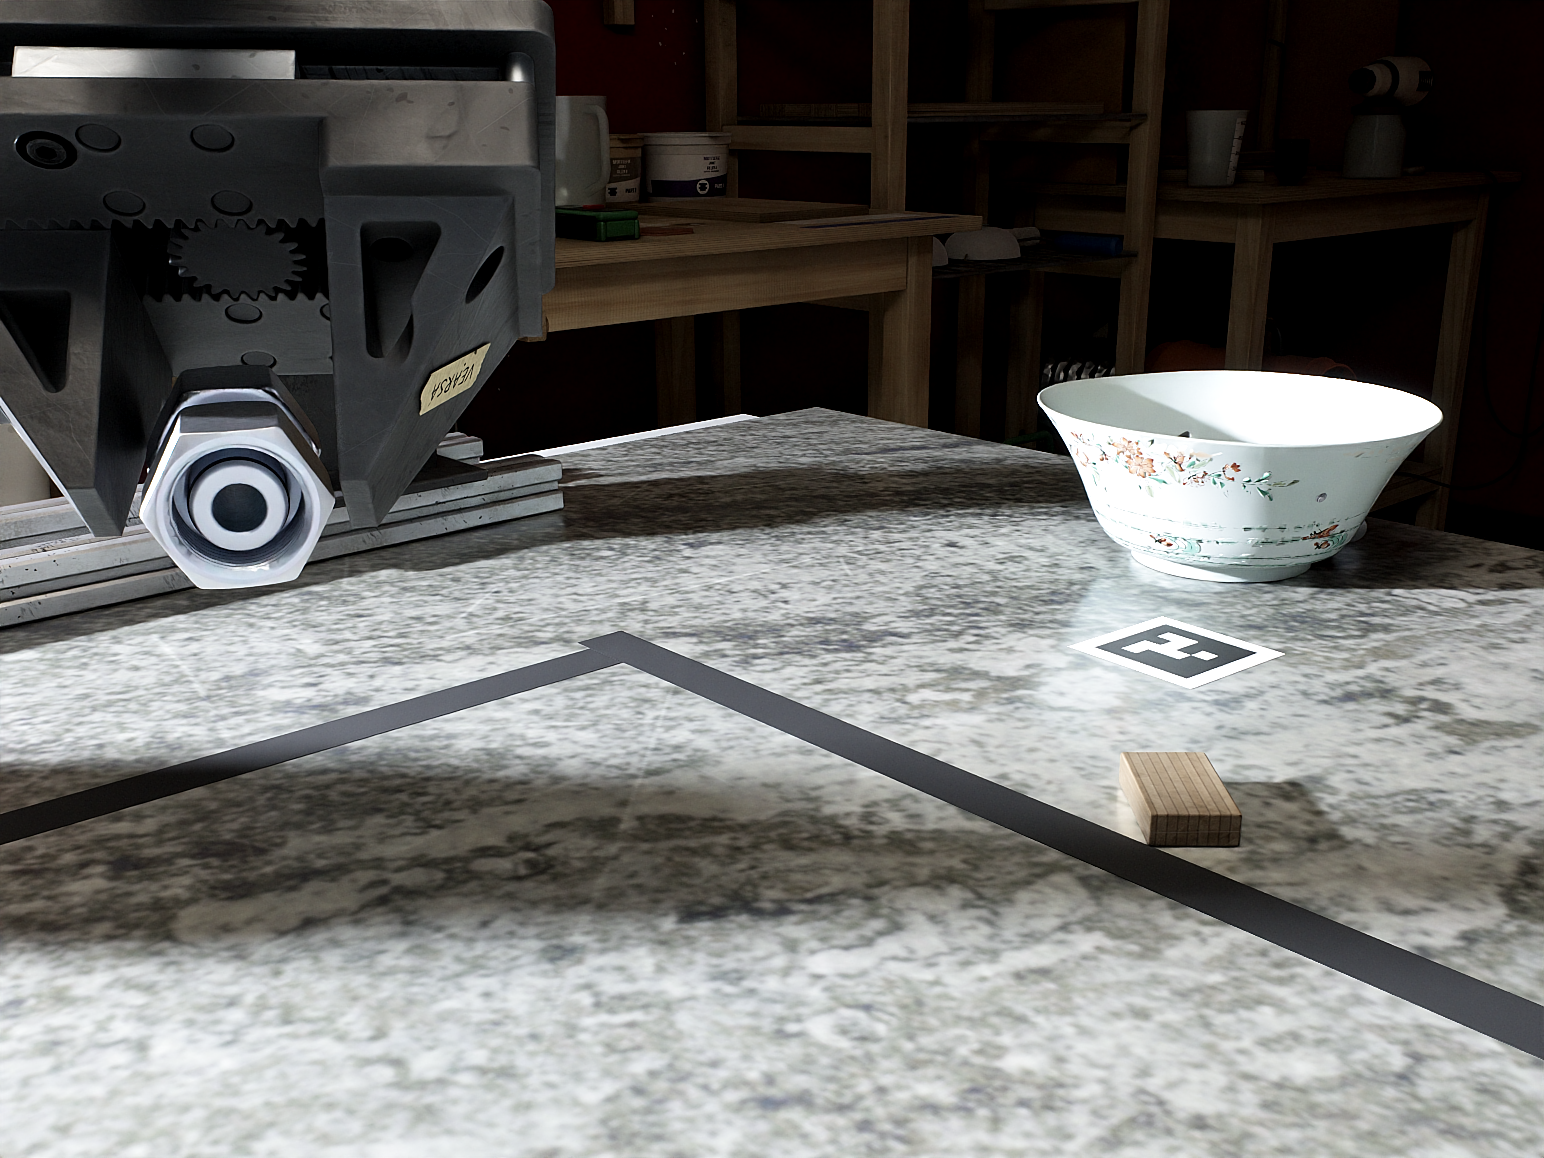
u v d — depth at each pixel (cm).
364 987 42.3
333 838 50.8
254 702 62.4
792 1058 39.0
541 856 49.6
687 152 217.8
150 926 45.5
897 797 53.6
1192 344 294.4
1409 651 67.4
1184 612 72.6
